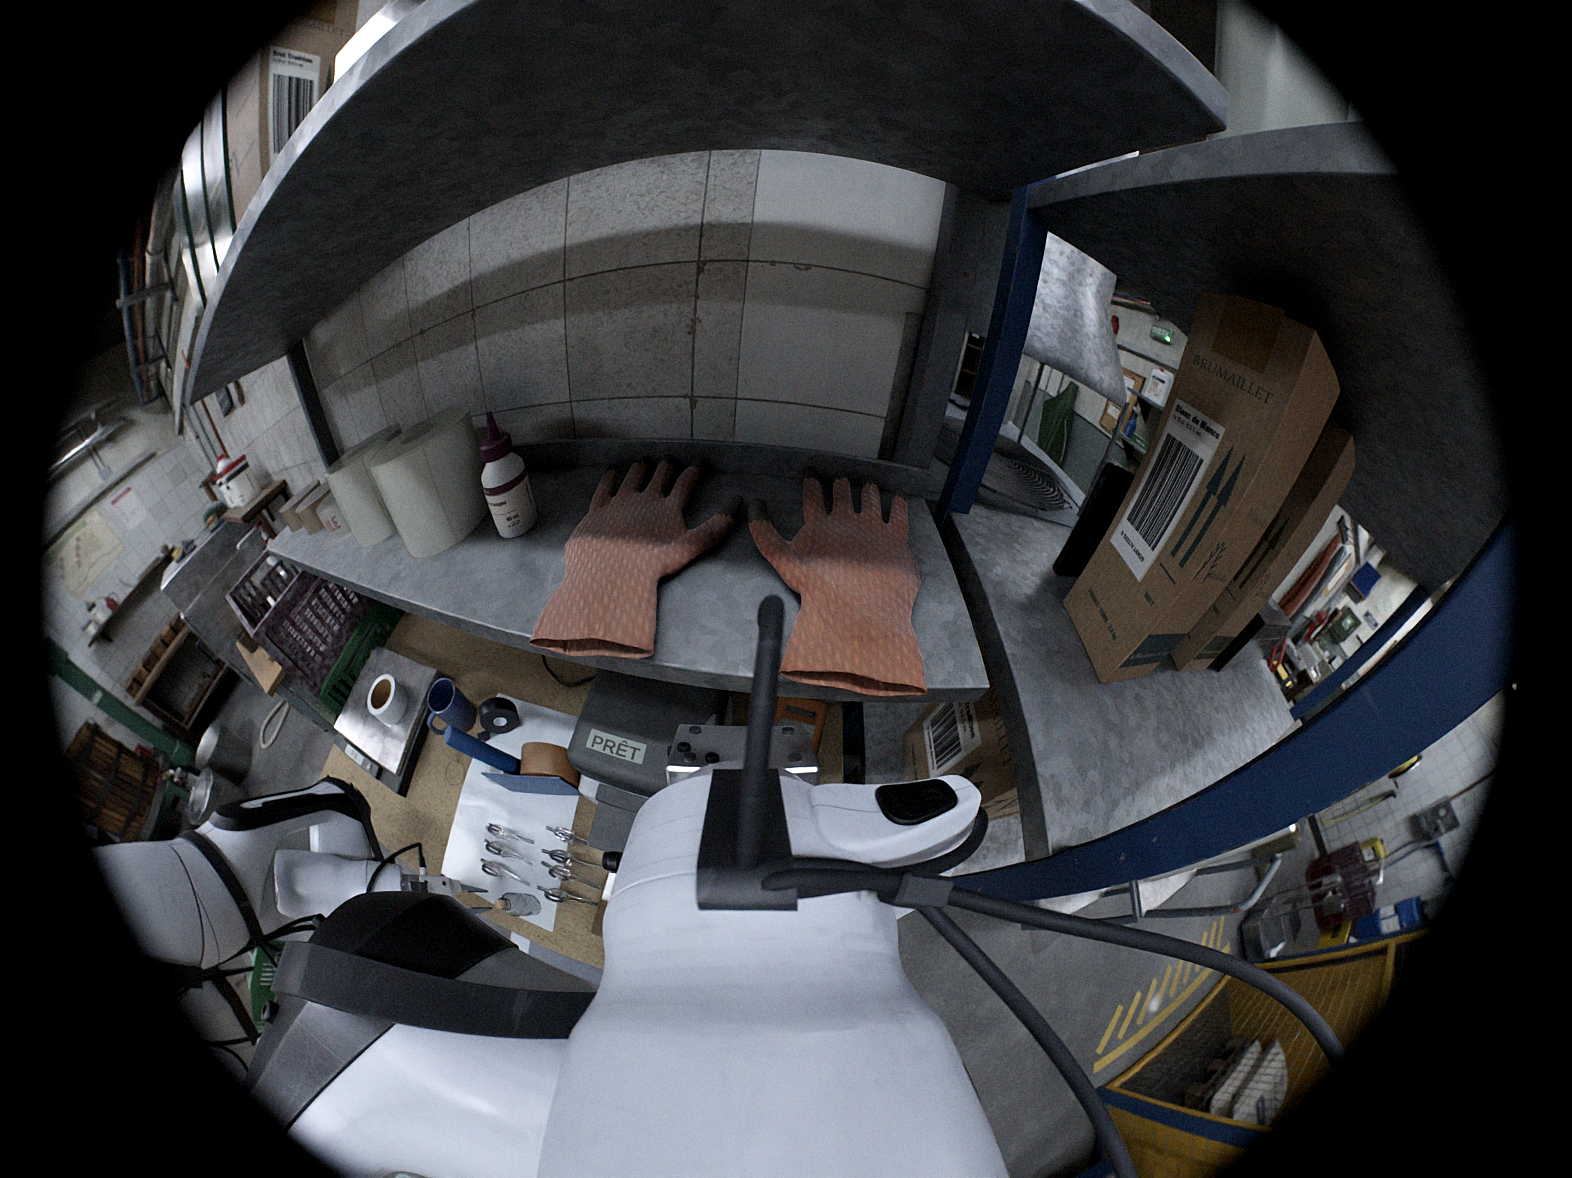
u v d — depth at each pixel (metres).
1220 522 0.110
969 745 0.385
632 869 0.071
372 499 0.209
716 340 0.314
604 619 0.192
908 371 0.319
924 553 0.294
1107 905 0.711
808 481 0.322
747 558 0.269
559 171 0.122
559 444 0.332
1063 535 0.399
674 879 0.063
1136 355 1.528
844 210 0.209
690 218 0.218
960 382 6.737
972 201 0.154
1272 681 0.206
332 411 0.271
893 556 0.260
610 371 0.333
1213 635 0.189
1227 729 0.167
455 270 0.199
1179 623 0.173
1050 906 0.681
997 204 0.360
